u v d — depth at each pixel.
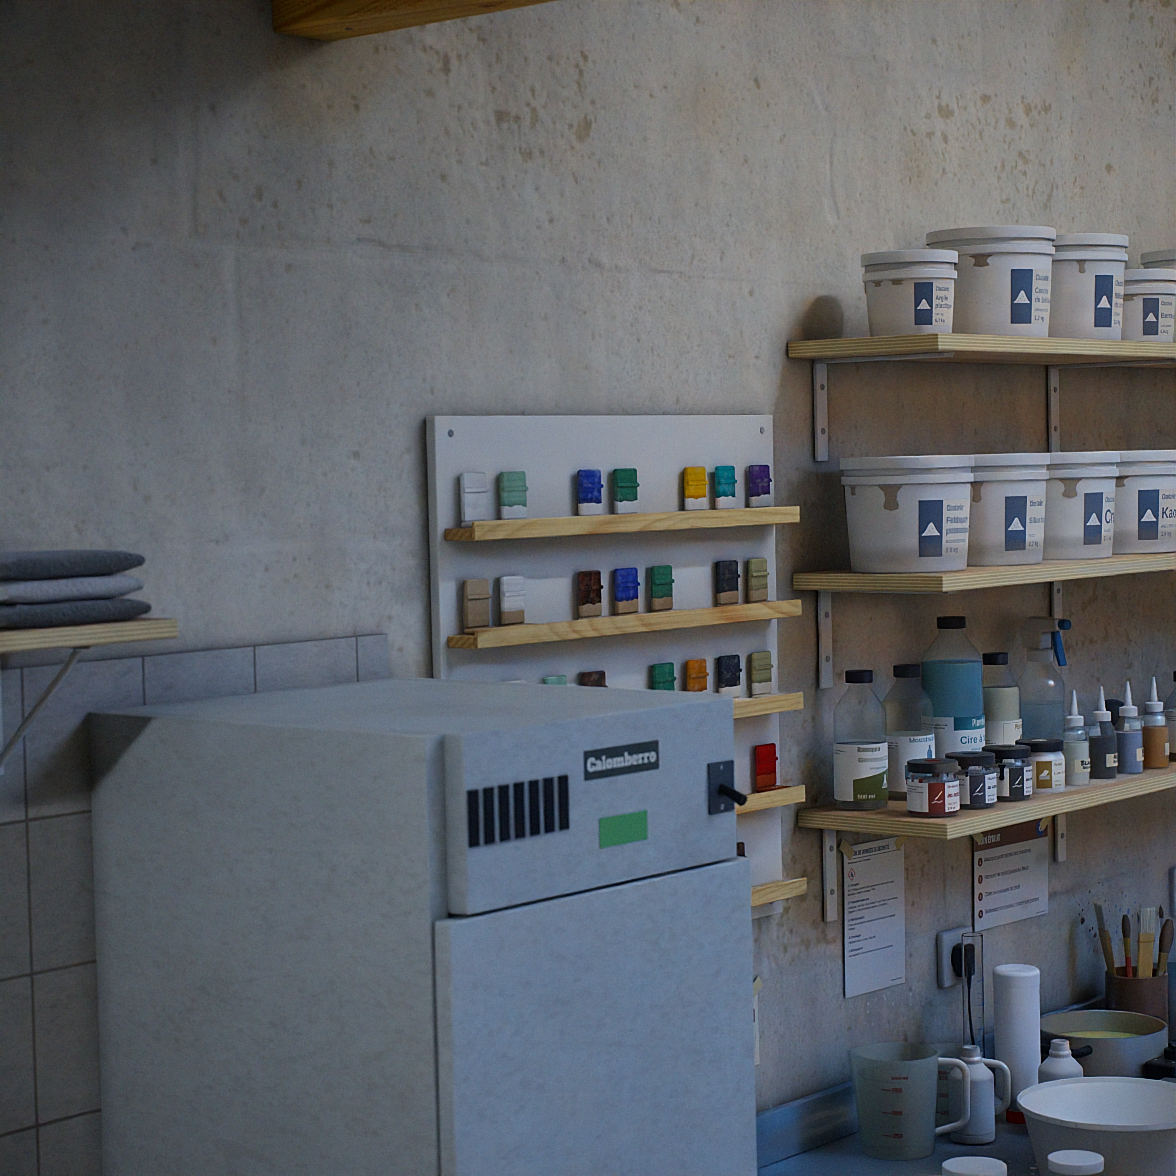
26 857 2.491
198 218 2.659
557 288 3.086
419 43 2.900
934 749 3.548
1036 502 3.527
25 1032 2.492
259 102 2.719
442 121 2.930
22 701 2.485
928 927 3.716
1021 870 3.901
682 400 3.270
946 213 3.730
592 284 3.134
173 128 2.633
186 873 2.460
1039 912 3.942
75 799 2.535
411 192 2.892
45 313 2.510
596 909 2.386
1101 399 4.076
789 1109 3.431
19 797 2.484
